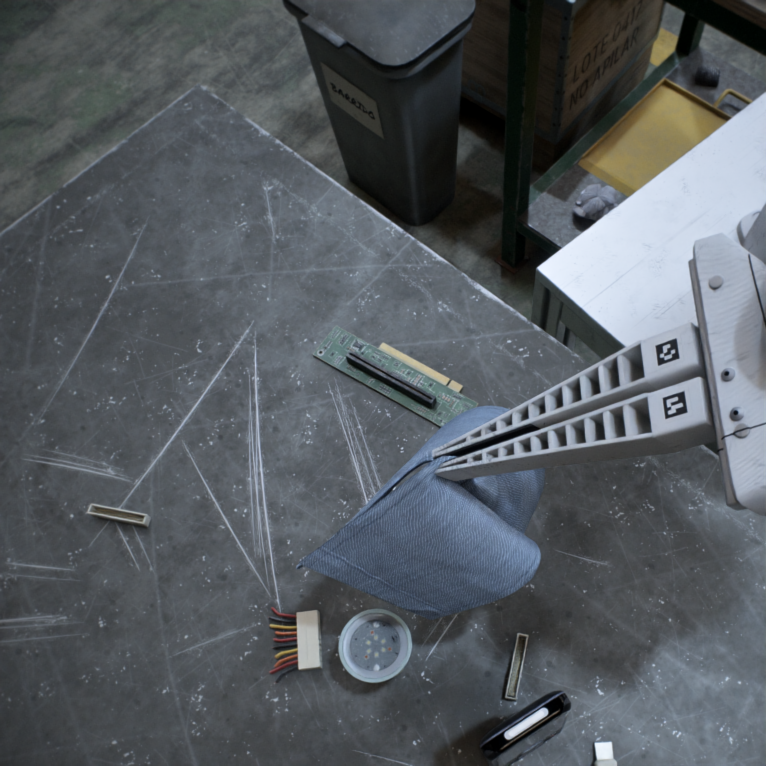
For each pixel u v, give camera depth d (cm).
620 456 33.3
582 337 79.1
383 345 67.2
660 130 166.8
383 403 65.4
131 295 70.1
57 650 58.4
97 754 55.6
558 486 62.3
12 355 68.0
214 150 76.1
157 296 70.0
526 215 159.6
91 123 194.7
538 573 59.7
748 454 27.2
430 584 44.6
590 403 32.9
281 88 197.5
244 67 200.5
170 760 55.3
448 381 65.8
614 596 58.9
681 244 77.4
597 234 78.1
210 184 74.6
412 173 162.4
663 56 198.5
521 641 57.4
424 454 39.0
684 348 30.3
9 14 209.8
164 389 66.4
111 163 75.8
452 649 57.8
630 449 32.2
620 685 56.5
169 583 60.1
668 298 75.1
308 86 197.6
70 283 70.7
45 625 59.1
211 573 60.3
